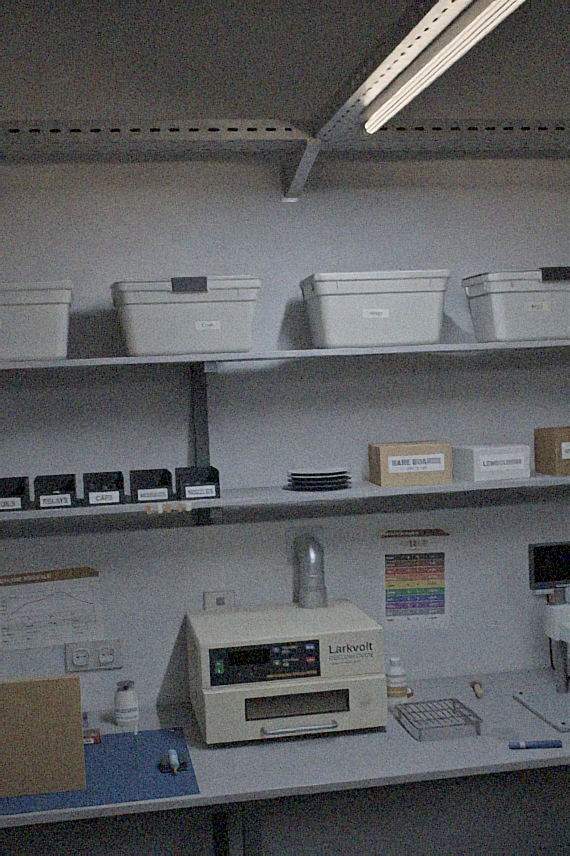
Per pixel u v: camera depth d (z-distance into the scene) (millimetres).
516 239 3276
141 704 3060
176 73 3078
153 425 3110
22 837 3096
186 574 3067
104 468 3091
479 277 2980
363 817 3271
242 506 3165
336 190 3173
